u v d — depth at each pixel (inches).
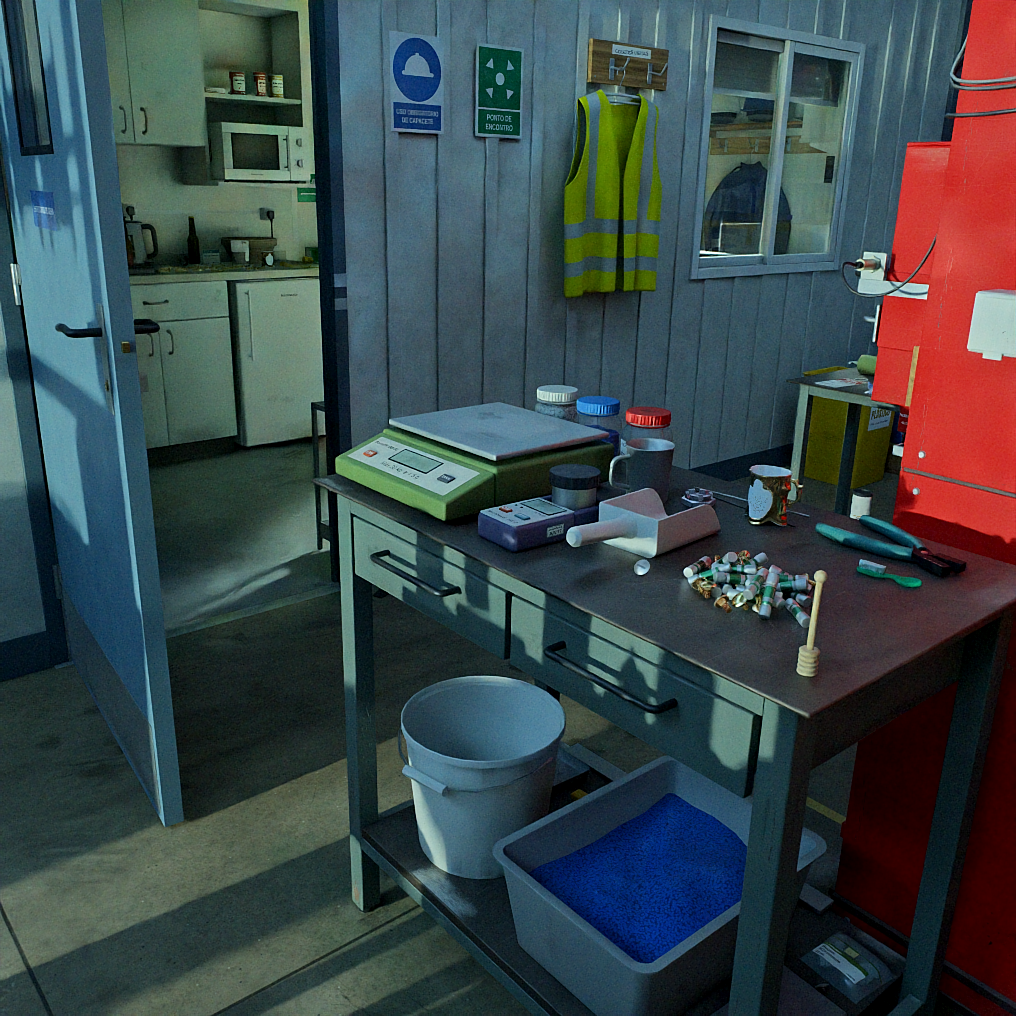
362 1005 63.65
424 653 111.61
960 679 50.45
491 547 50.79
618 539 51.00
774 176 166.25
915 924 55.37
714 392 170.99
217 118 193.56
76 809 82.83
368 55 112.82
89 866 76.00
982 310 48.66
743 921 41.31
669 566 48.71
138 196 187.71
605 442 60.44
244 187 200.67
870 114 179.71
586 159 132.93
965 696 50.42
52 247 78.88
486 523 51.27
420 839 66.24
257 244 192.34
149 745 79.45
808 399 108.09
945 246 51.91
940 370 53.39
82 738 93.33
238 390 188.23
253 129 182.67
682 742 42.13
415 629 117.59
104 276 66.07
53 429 92.65
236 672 106.45
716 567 45.71
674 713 42.17
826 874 76.75
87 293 71.17
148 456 181.12
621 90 138.50
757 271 169.08
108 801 83.97
